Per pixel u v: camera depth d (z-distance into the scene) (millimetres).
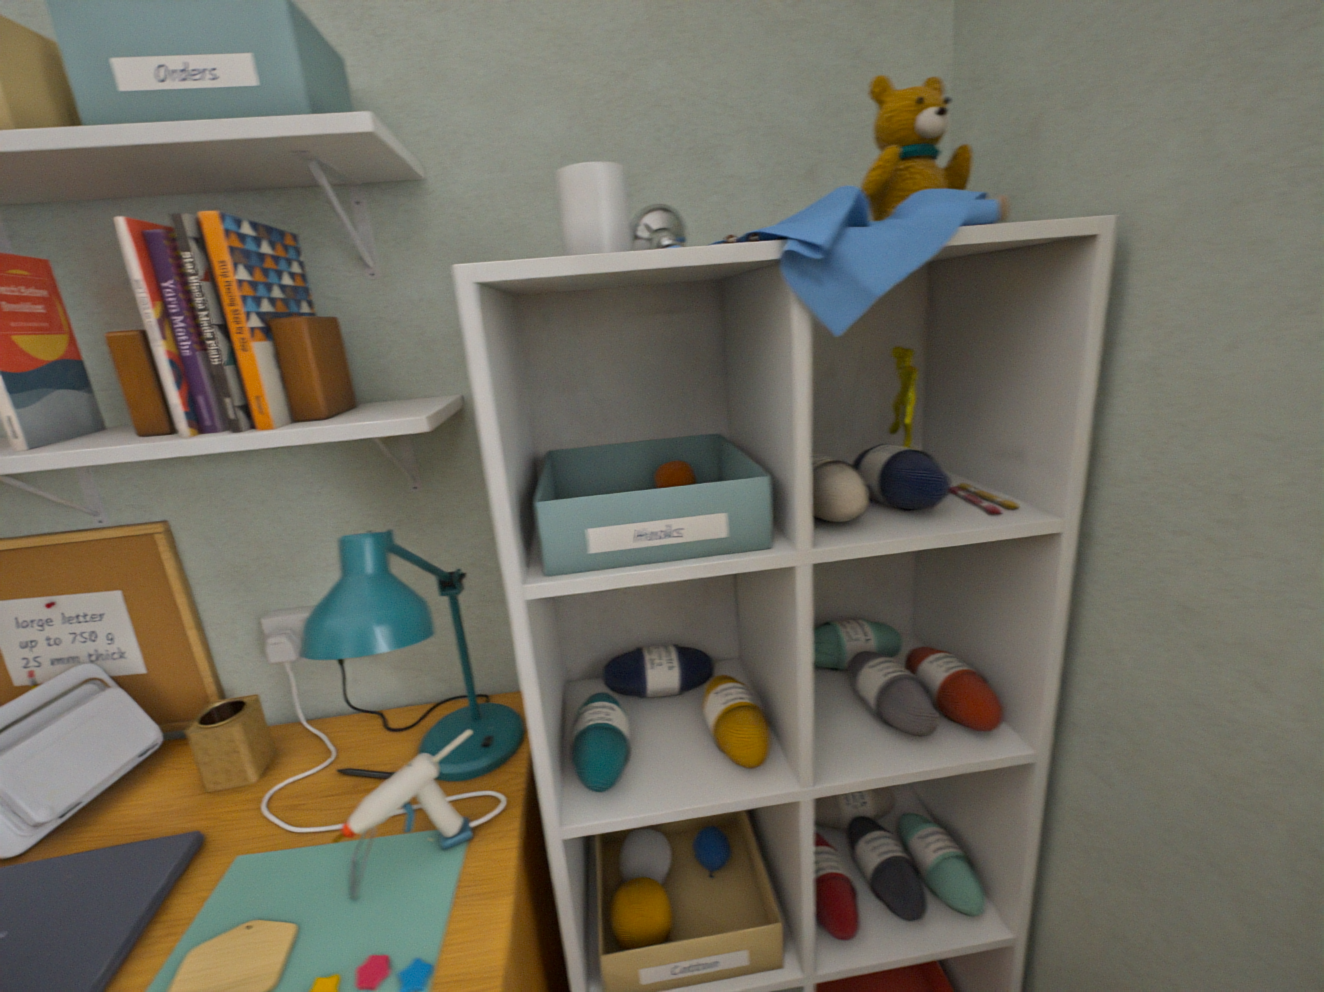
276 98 635
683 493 669
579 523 664
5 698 965
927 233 599
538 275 571
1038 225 615
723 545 691
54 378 778
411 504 974
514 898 682
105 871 730
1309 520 505
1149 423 640
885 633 1011
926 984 1148
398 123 830
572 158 867
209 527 946
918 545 703
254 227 722
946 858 951
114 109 619
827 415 981
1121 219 647
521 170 863
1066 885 843
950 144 918
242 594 981
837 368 962
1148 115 604
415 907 672
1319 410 489
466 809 805
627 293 893
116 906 682
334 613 589
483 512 991
